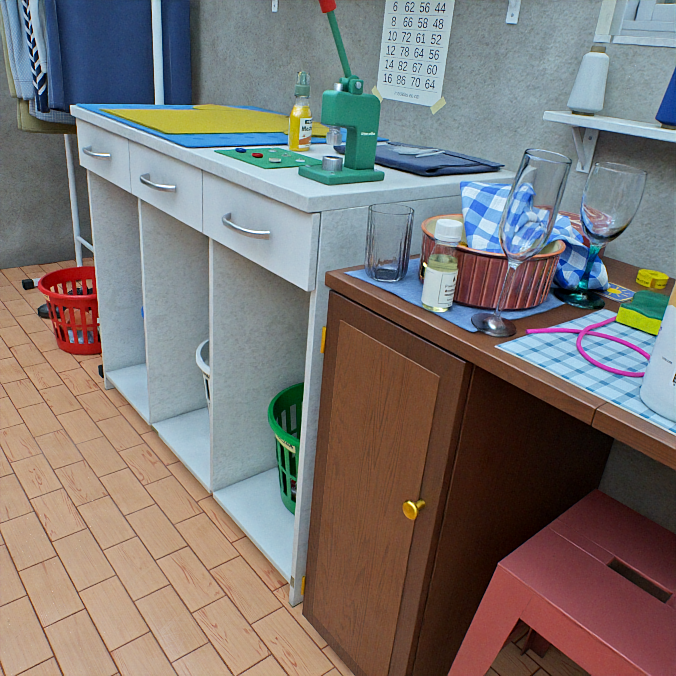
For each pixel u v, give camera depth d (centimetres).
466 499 88.8
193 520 150.2
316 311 101.9
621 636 75.6
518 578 82.6
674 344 59.2
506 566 84.3
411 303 84.1
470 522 92.5
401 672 99.5
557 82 117.0
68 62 190.8
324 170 102.9
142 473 164.3
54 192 286.6
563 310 86.6
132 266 189.1
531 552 87.1
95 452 170.5
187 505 154.8
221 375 138.2
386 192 101.8
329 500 105.2
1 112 261.3
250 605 129.4
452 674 93.8
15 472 160.5
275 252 104.0
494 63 126.4
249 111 174.6
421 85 141.8
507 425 88.2
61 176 285.8
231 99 204.6
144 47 199.8
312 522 111.4
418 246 111.9
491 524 97.5
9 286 267.6
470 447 83.8
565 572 84.2
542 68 118.7
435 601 95.1
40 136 274.1
